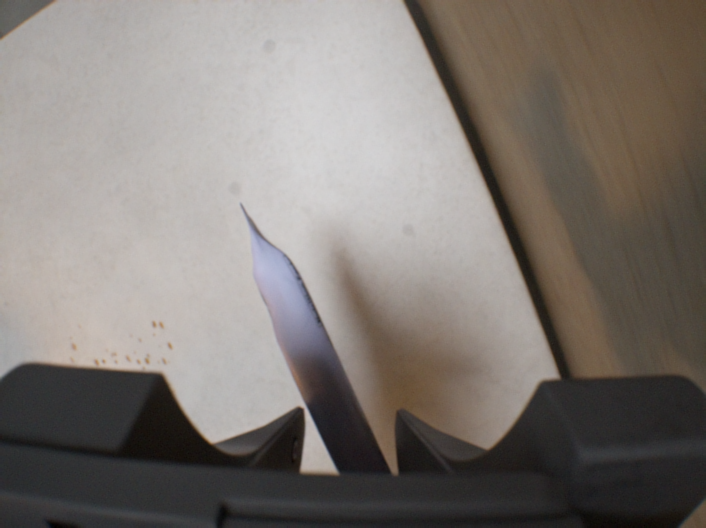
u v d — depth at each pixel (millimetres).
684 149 102
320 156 293
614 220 156
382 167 291
